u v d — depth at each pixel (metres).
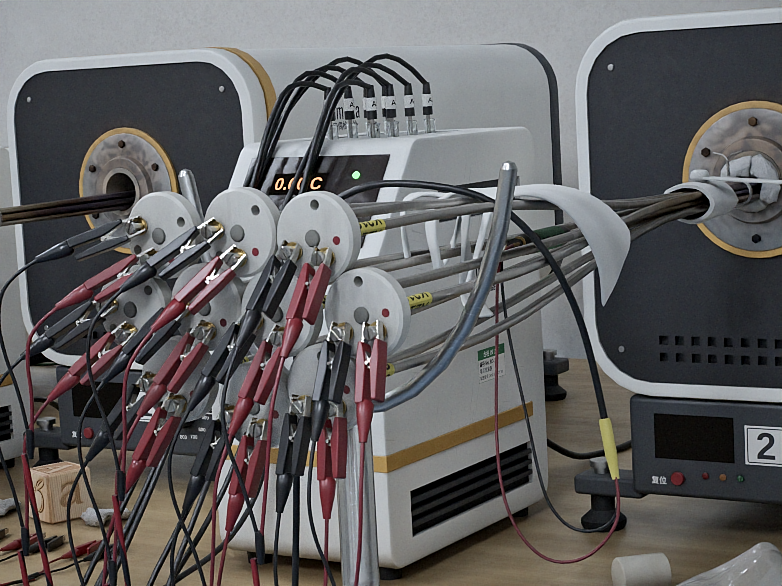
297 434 0.866
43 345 0.933
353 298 0.855
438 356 0.938
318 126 1.513
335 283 0.859
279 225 0.872
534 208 1.075
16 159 1.937
